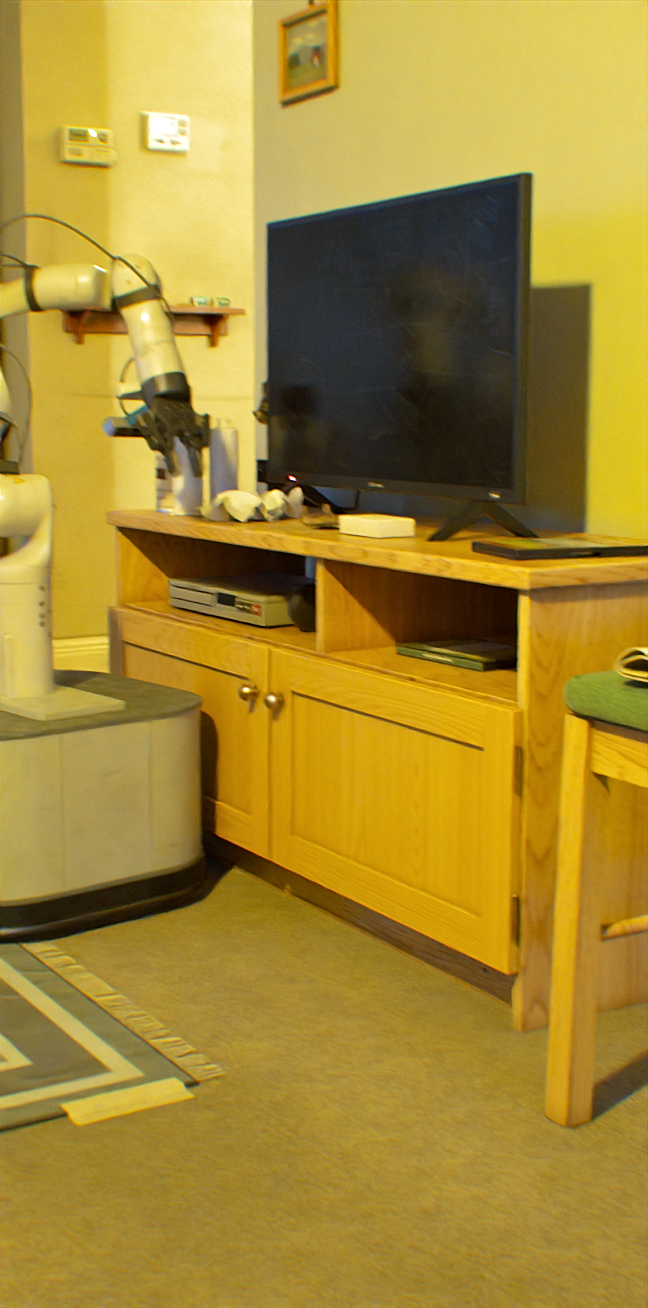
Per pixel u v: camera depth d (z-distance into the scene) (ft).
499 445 7.361
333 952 7.557
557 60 7.965
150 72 14.293
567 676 6.487
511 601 8.251
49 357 14.138
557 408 8.161
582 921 5.627
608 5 7.631
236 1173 5.400
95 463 14.479
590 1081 5.754
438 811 6.898
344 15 9.521
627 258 7.651
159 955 7.516
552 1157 5.514
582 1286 4.712
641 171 7.528
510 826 6.449
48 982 7.114
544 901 6.570
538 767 6.468
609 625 6.568
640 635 6.660
